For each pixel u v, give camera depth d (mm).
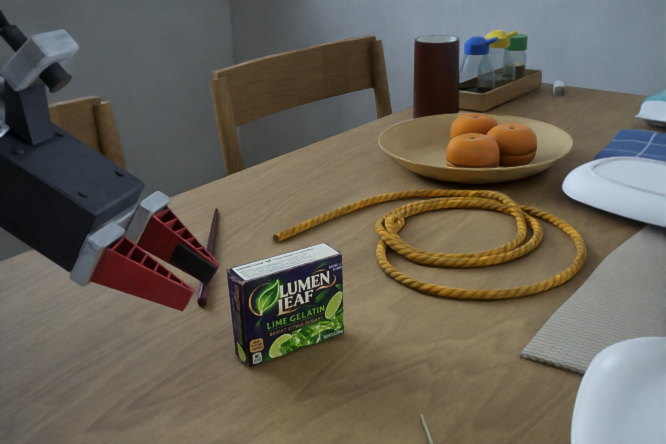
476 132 1035
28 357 640
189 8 2121
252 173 1033
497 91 1278
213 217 884
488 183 970
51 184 500
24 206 510
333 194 953
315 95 1421
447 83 1192
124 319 691
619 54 1586
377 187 970
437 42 1229
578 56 1640
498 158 969
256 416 558
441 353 625
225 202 941
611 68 1605
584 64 1638
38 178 500
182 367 619
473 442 524
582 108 1267
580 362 601
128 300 723
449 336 647
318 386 589
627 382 563
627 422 523
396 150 1053
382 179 995
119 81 2003
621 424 521
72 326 683
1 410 575
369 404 567
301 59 1377
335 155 1090
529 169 930
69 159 532
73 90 1910
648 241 794
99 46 1938
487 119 1046
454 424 543
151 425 553
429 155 1067
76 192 506
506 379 589
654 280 718
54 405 578
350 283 739
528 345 625
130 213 548
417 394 576
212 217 899
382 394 577
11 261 809
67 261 516
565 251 787
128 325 681
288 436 537
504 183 968
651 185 847
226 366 618
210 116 2260
